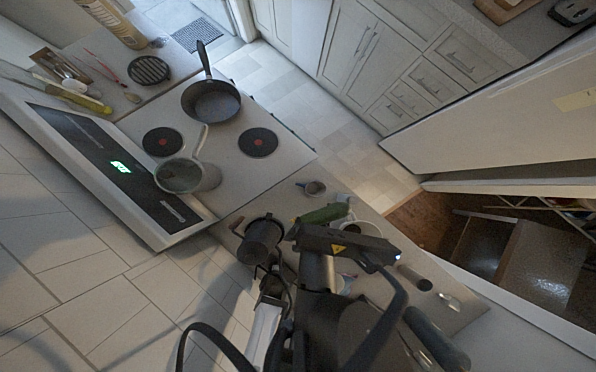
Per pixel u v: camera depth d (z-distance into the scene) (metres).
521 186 0.777
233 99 0.486
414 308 0.446
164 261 0.298
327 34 0.952
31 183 0.249
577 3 0.471
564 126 0.540
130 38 0.462
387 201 1.386
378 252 0.127
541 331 0.374
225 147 0.489
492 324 0.428
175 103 0.498
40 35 0.805
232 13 1.257
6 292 0.157
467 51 0.608
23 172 0.254
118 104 0.489
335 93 1.399
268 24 1.230
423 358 0.302
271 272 0.391
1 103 0.306
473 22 0.526
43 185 0.259
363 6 0.718
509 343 0.385
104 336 0.178
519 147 0.679
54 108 0.366
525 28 0.515
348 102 1.314
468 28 0.544
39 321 0.157
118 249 0.260
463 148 0.860
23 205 0.221
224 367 0.231
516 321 0.409
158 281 0.263
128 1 0.863
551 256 0.929
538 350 0.355
